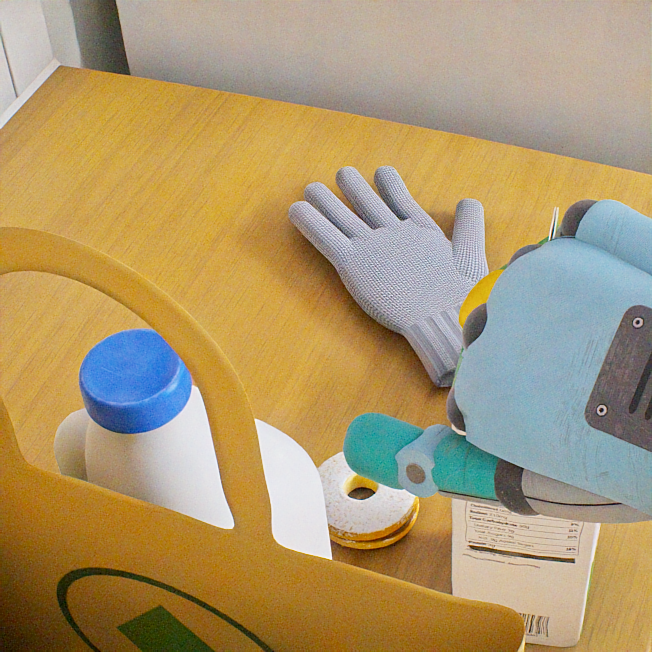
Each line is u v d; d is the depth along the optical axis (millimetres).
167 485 481
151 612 483
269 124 982
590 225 353
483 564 612
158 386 469
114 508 436
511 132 992
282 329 829
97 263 345
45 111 1021
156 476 481
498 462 373
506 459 354
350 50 997
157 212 920
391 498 699
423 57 975
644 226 347
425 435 395
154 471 481
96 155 973
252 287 858
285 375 802
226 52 1048
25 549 490
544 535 584
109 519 443
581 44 909
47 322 850
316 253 877
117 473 484
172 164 957
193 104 1009
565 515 356
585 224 354
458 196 907
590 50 909
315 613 432
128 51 1089
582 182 909
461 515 589
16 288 876
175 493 482
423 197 909
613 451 327
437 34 954
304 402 785
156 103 1015
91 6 1116
